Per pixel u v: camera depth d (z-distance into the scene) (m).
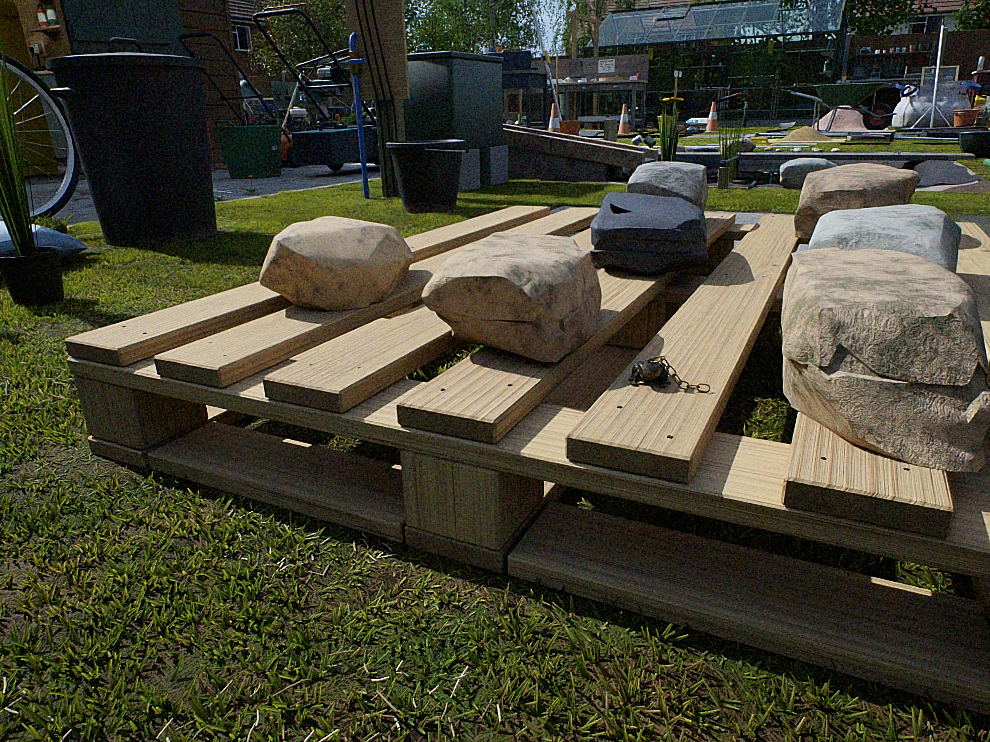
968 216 2.297
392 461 0.769
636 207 0.998
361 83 3.094
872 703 0.441
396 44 2.952
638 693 0.449
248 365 0.685
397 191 3.223
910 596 0.505
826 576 0.529
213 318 0.825
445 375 0.620
